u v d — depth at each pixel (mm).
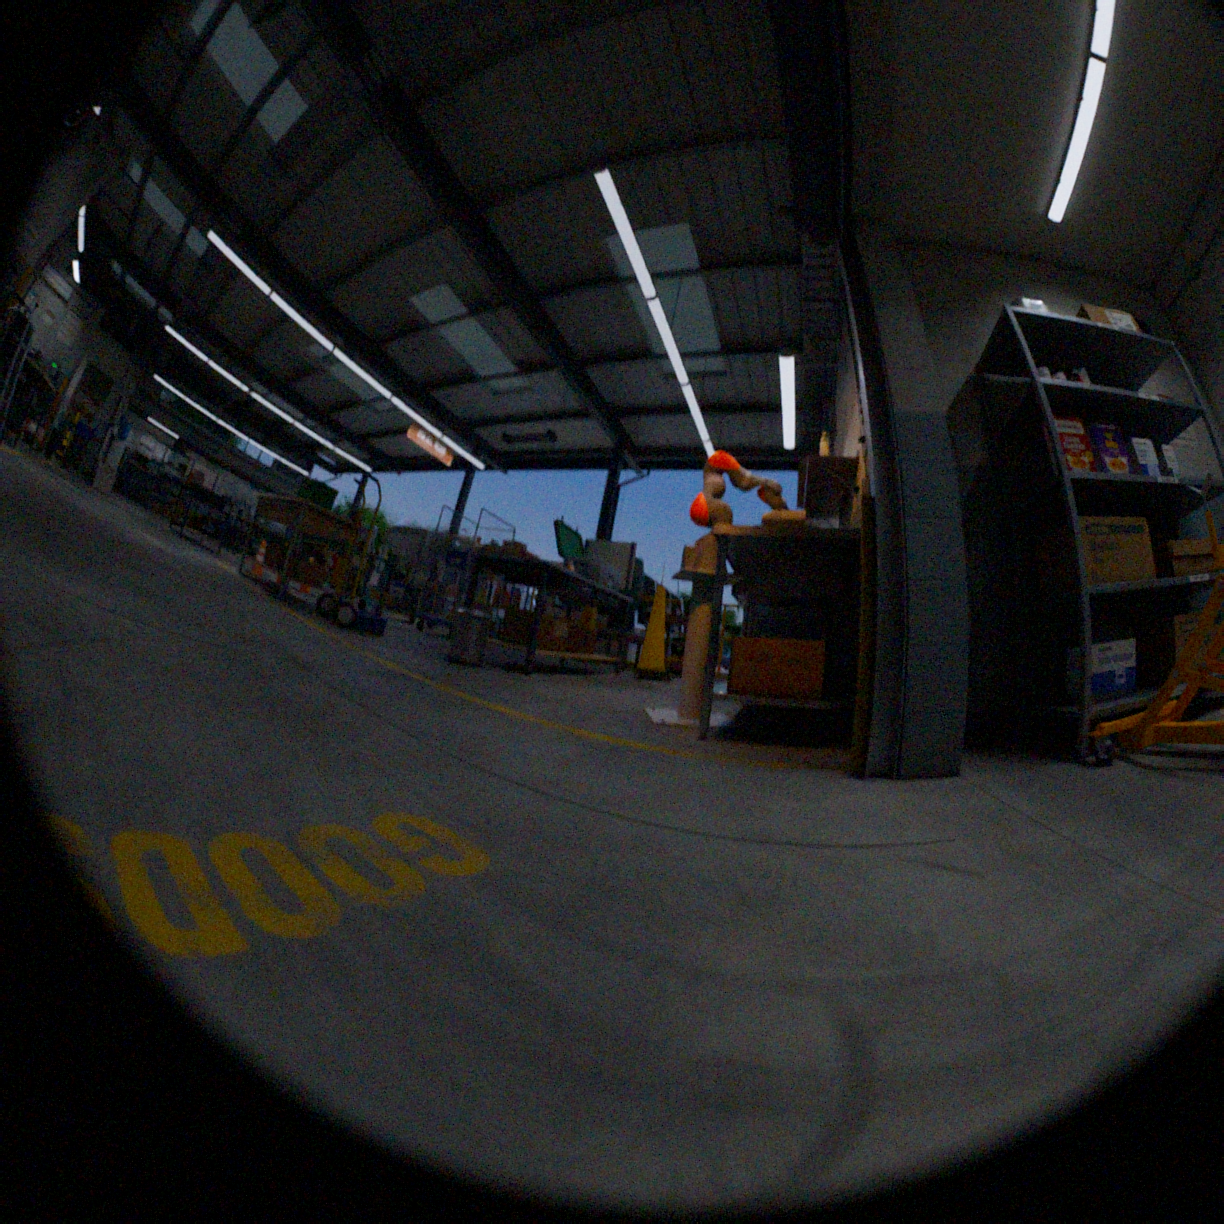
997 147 1368
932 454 1249
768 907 354
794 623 3368
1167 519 1138
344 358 4059
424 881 274
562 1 1460
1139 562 880
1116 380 1415
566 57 1943
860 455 2085
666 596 11293
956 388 1741
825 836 581
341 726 635
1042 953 129
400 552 8995
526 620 3045
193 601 867
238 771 259
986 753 1043
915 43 991
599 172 2114
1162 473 993
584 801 680
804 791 862
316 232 3202
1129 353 1224
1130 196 1143
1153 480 904
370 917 173
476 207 3202
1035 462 1508
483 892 298
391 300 4575
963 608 1045
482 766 734
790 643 1621
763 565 2276
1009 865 337
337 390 6888
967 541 1473
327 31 852
